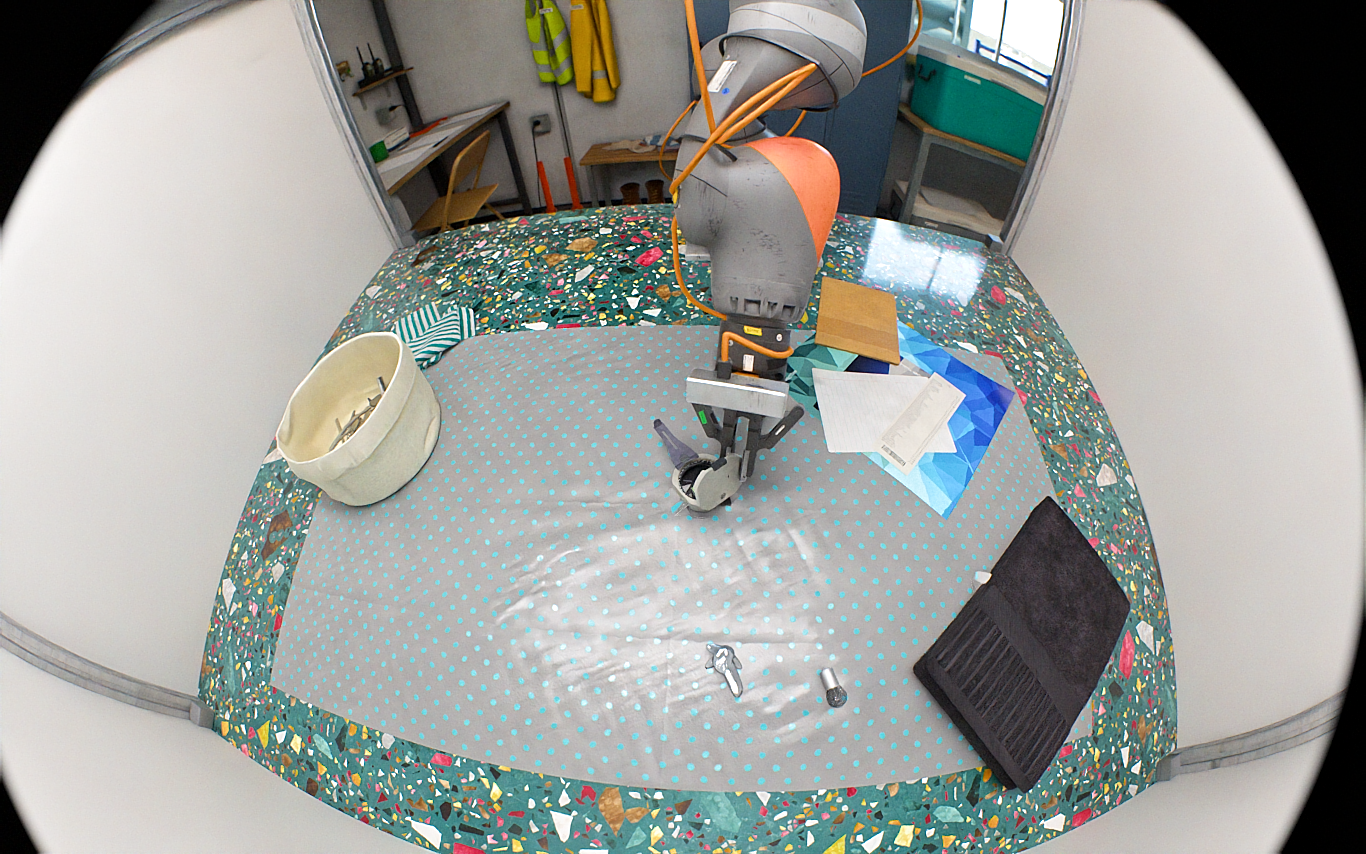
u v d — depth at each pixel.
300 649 0.487
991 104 0.895
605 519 0.547
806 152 0.307
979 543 0.490
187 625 0.453
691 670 0.458
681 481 0.554
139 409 0.346
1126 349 0.486
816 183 0.316
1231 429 0.243
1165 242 0.295
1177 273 0.293
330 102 0.531
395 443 0.541
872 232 0.842
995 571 0.450
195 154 0.275
